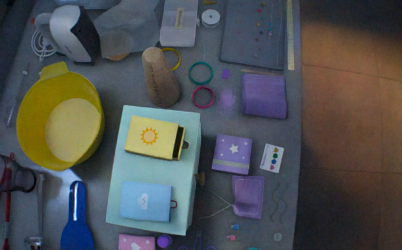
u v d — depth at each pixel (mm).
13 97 751
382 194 1555
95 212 687
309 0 1935
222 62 793
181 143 542
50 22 626
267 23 824
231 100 763
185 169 549
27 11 1956
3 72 1812
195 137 565
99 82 782
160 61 591
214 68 789
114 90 775
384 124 1677
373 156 1622
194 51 803
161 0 854
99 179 710
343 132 1668
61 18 620
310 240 1499
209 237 670
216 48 805
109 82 781
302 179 1597
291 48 804
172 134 540
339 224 1517
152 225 520
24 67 802
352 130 1670
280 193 696
